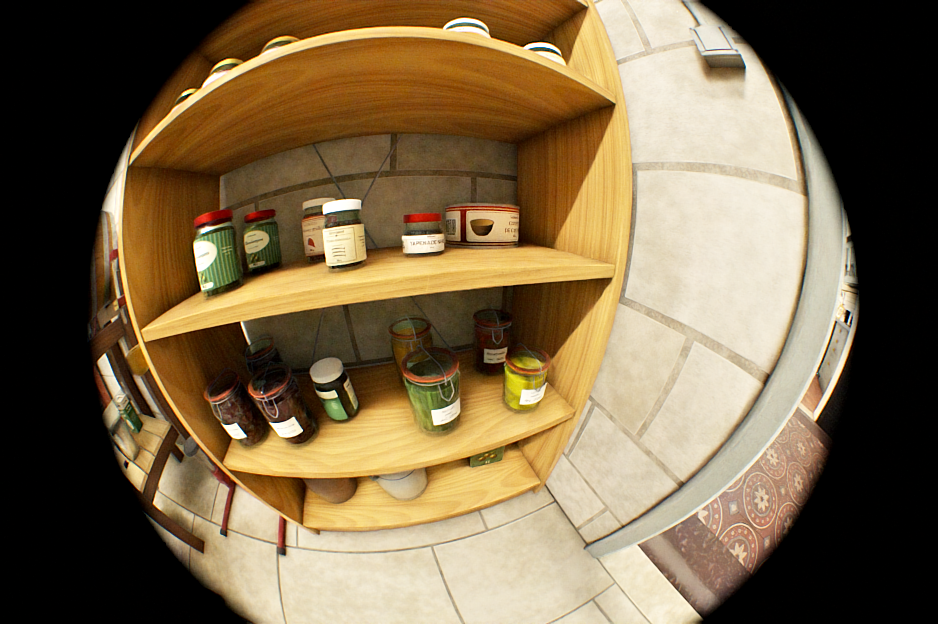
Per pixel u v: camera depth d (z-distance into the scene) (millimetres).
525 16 156
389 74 164
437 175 474
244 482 214
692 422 210
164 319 95
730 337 161
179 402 121
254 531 237
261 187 317
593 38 137
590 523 402
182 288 170
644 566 218
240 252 348
